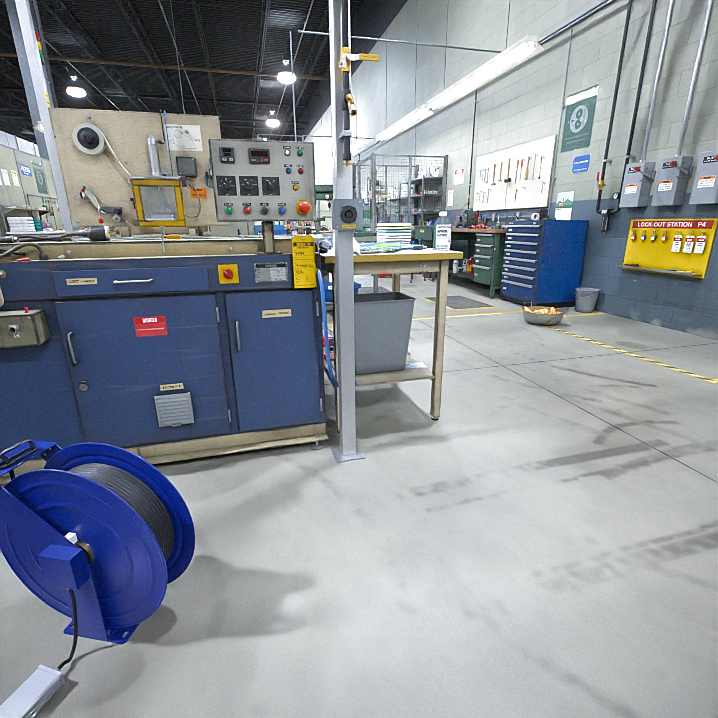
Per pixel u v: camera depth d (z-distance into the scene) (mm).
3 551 1031
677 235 3773
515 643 1017
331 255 1759
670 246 3868
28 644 1027
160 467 1772
